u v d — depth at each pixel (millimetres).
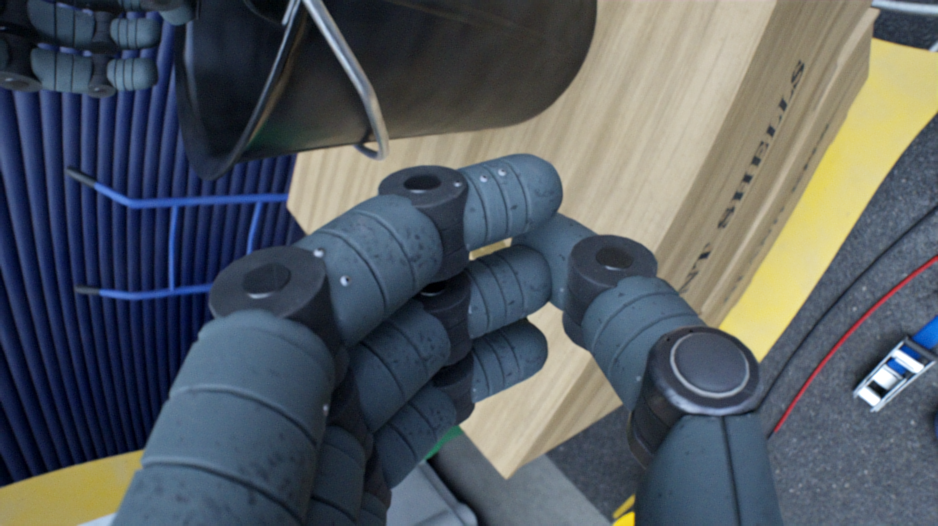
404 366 141
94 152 1629
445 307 152
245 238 2422
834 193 772
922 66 642
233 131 345
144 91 1638
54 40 270
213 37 373
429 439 167
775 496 91
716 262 538
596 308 154
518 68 326
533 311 176
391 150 575
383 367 137
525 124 430
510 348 190
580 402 490
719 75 299
